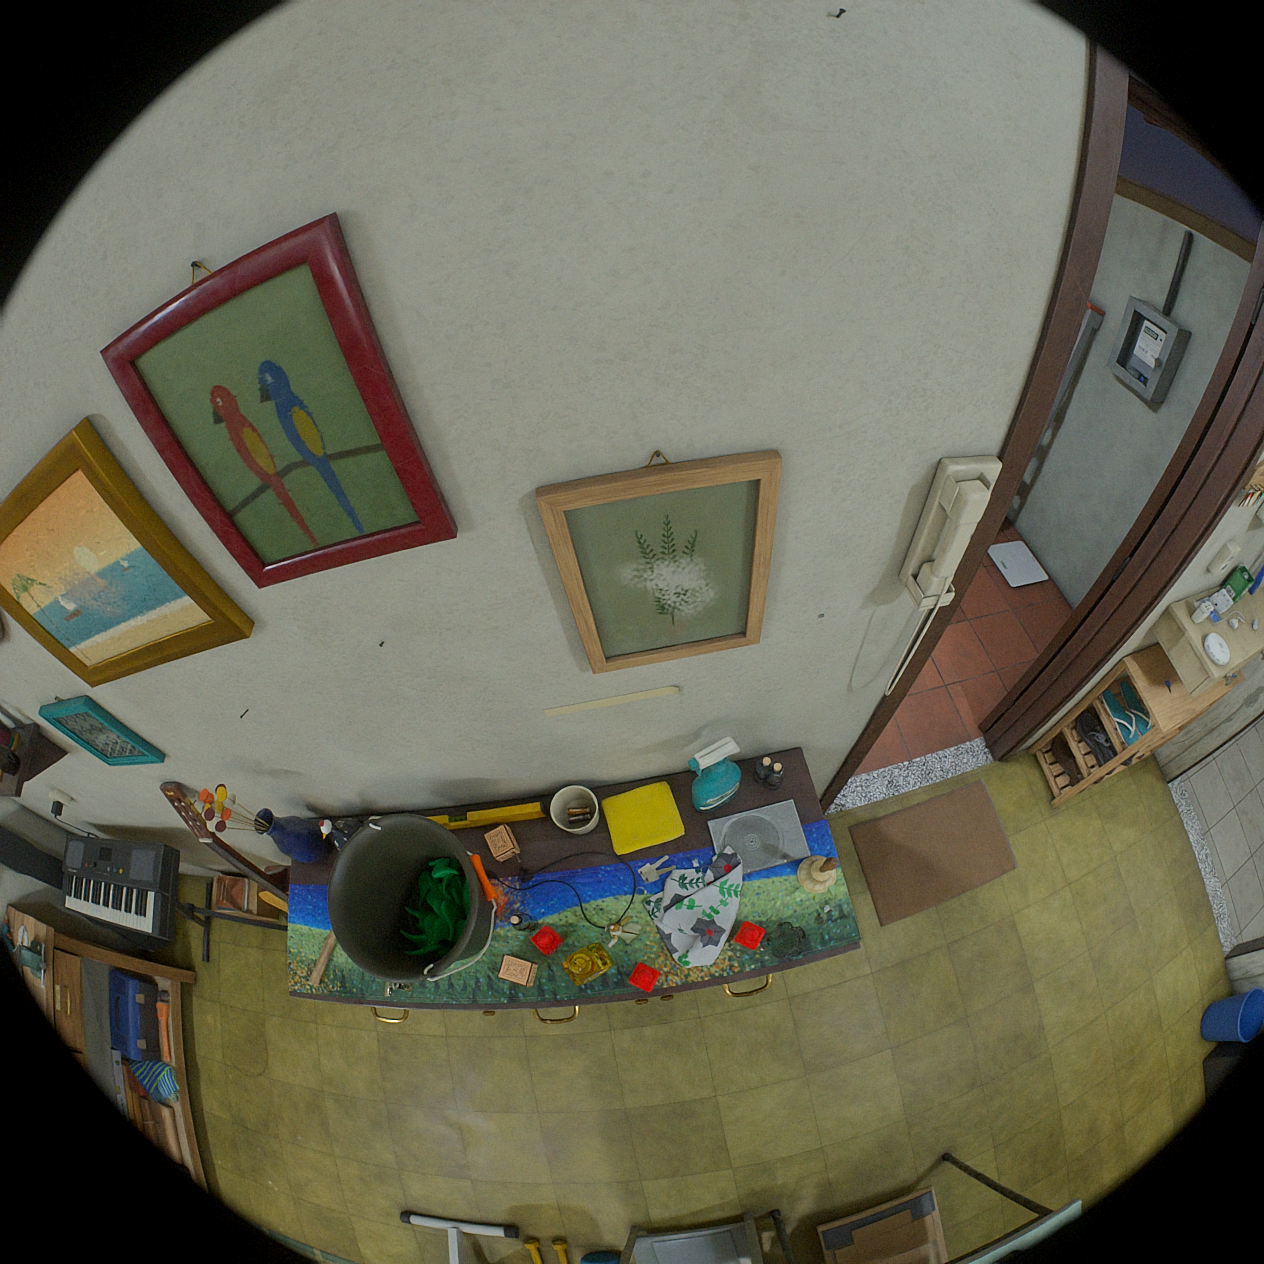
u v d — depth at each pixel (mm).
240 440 358
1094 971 1231
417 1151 1059
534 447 457
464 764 951
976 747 1887
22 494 262
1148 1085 822
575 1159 1088
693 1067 1298
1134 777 1666
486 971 886
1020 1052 1125
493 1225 881
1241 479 630
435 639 646
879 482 560
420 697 746
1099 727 1496
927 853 1660
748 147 269
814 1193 943
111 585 416
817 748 1196
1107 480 1825
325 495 432
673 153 270
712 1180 1021
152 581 435
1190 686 993
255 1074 1142
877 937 1507
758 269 353
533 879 1009
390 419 379
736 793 1091
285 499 422
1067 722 1579
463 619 626
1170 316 1148
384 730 807
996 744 1816
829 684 937
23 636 423
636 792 1099
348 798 1025
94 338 224
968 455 541
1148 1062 892
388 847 896
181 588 452
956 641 2203
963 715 1980
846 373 441
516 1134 1143
